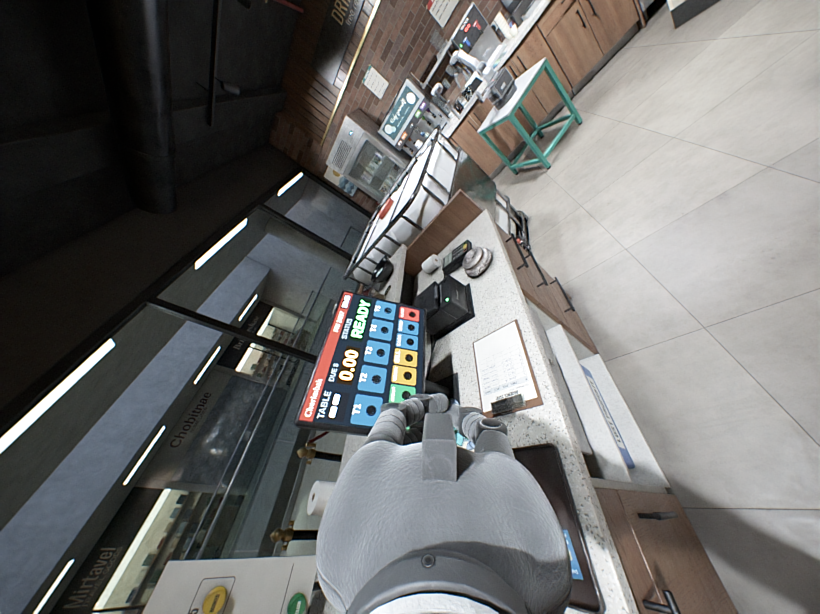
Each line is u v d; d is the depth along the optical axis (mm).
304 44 2604
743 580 601
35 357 1157
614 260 1321
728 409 760
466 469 95
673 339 962
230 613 358
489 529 73
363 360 499
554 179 2073
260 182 2904
